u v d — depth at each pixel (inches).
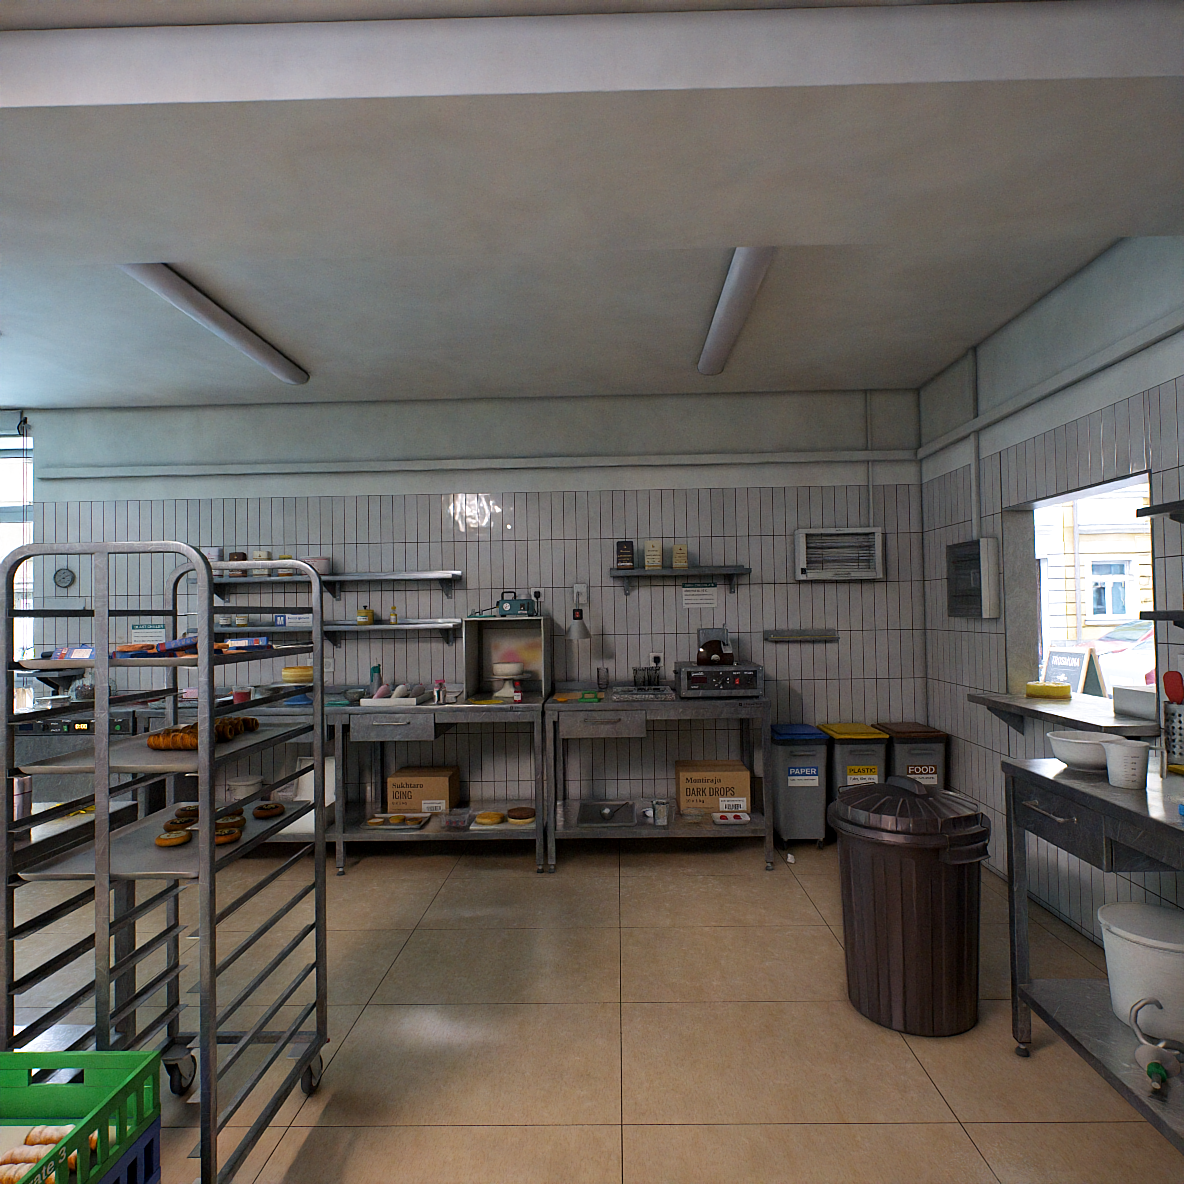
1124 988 80.14
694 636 182.57
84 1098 56.58
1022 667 143.22
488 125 70.48
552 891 144.60
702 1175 71.38
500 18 66.33
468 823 161.97
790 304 130.62
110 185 79.12
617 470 183.90
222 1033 85.56
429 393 179.47
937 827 93.25
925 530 180.33
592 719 155.38
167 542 62.58
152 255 94.51
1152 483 103.92
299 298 124.54
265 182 79.08
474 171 77.78
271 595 184.71
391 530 184.52
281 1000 76.49
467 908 137.01
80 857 68.73
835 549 181.86
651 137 72.70
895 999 94.74
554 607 183.36
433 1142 76.49
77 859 68.18
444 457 184.76
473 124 70.30
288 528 185.00
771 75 65.88
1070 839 78.21
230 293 122.15
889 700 181.41
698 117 69.87
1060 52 65.58
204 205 83.27
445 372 164.07
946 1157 73.15
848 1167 72.07
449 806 169.90
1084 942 118.86
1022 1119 78.34
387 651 183.87
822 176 79.80
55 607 184.84
